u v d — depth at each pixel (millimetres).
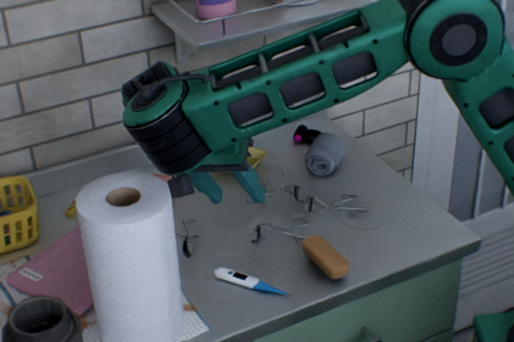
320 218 1510
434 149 2062
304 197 1564
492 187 2254
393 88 1893
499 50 938
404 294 1464
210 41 1391
